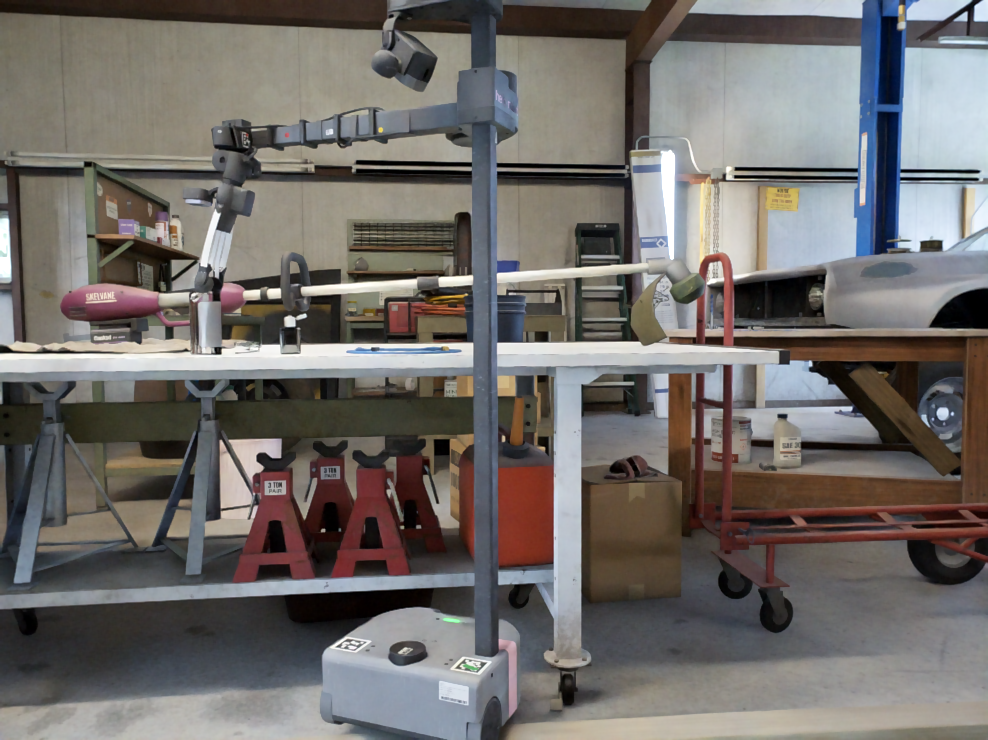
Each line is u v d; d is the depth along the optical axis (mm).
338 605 2228
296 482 4196
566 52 7315
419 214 7243
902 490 2929
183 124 6957
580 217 7423
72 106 6846
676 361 1708
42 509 1912
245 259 7079
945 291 4465
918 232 7824
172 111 6939
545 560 1977
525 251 7374
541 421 4673
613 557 2365
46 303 6904
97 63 6851
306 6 6821
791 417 6950
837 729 1565
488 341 1481
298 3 6812
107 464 3638
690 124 7490
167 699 1782
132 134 6918
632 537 2371
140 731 1645
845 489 2976
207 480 1976
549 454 5044
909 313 4452
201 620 2251
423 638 1607
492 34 1461
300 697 1783
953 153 7817
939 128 7782
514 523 1952
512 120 1516
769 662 1956
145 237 3880
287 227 7110
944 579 2511
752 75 7533
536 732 1551
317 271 7138
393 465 4681
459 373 1802
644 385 7286
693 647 2045
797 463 3300
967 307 4947
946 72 7757
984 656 1997
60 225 6887
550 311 4451
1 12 6744
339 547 1933
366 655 1528
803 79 7589
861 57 6983
